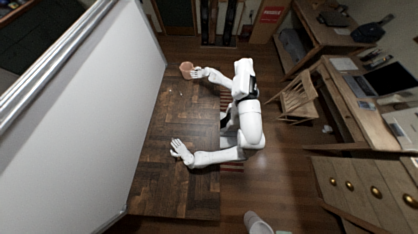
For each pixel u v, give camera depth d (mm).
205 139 925
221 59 2345
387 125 963
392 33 1170
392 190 787
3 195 289
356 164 982
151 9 2197
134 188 779
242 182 1398
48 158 368
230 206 1295
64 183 414
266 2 1855
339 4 1536
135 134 806
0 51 1372
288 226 1221
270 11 1969
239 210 1280
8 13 1430
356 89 1108
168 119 1002
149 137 932
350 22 1457
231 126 773
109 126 590
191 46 2525
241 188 1371
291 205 1300
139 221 1238
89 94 484
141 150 888
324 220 1243
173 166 838
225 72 2188
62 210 412
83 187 479
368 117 995
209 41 2338
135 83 778
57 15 1861
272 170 1455
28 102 306
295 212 1273
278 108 1847
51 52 356
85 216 493
